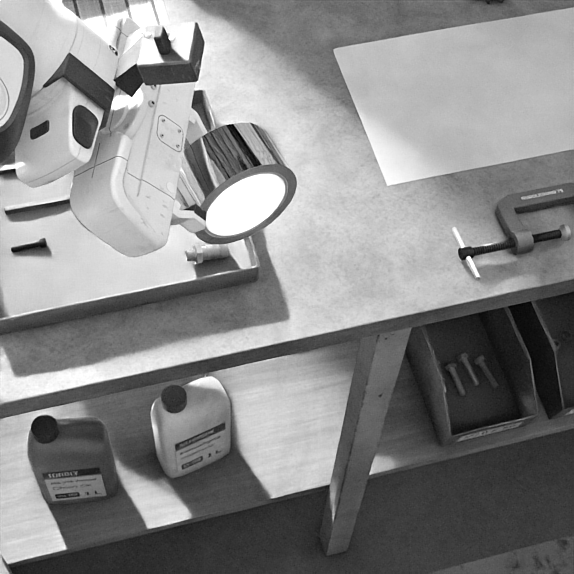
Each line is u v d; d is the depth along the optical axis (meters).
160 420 1.503
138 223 0.819
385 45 1.282
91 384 1.022
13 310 1.056
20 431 1.681
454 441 1.691
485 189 1.173
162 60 0.775
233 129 0.926
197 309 1.072
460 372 1.773
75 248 1.100
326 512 1.719
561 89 1.258
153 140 0.866
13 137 0.729
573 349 1.807
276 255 1.112
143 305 1.072
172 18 1.291
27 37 0.757
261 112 1.217
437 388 1.655
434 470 1.915
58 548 1.584
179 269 1.092
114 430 1.690
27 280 1.076
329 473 1.669
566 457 1.941
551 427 1.731
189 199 0.921
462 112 1.230
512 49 1.290
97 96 0.787
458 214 1.153
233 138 0.919
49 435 1.438
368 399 1.308
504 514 1.877
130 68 0.792
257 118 1.212
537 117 1.232
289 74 1.251
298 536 1.837
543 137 1.216
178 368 1.042
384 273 1.107
